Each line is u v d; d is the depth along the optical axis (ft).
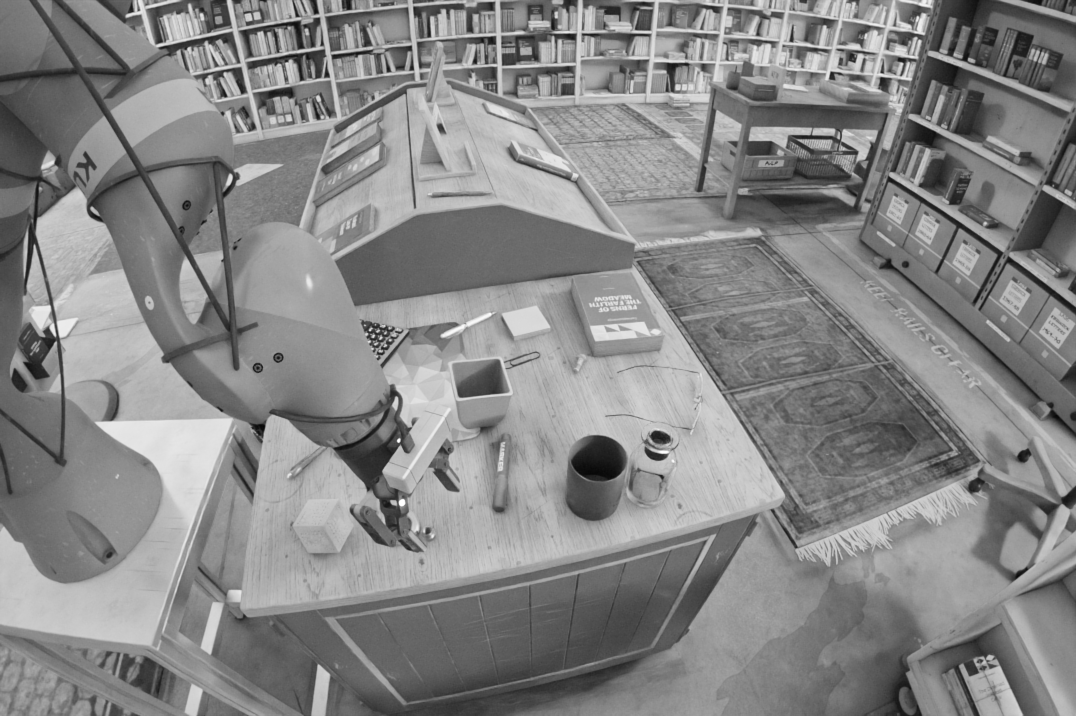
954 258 7.721
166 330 1.154
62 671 2.116
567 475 2.283
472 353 3.190
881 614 4.304
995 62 6.769
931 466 5.595
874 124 9.678
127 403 6.408
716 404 2.862
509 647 3.020
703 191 11.436
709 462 2.560
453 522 2.312
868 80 18.338
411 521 2.311
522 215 3.425
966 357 7.150
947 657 3.318
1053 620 2.455
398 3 14.059
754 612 4.448
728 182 10.172
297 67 13.945
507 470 2.480
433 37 14.315
